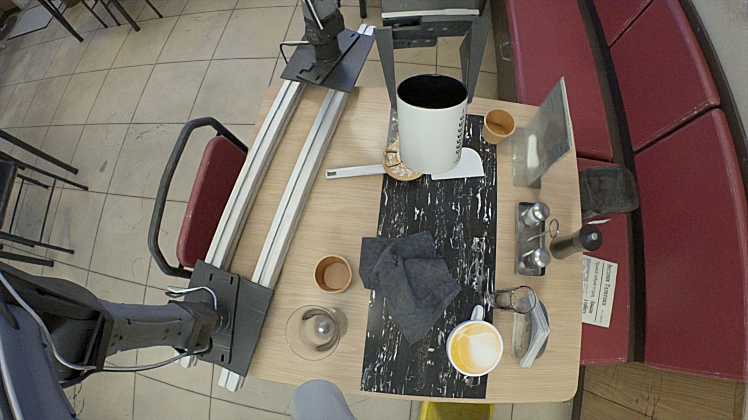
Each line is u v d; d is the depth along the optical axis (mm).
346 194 711
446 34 336
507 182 716
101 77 1754
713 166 625
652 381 803
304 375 610
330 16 606
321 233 689
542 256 592
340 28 643
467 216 694
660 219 809
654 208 839
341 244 682
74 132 1640
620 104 1117
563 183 715
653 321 775
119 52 1808
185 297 606
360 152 737
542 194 708
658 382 776
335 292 600
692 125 696
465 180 716
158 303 1363
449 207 700
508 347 621
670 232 764
